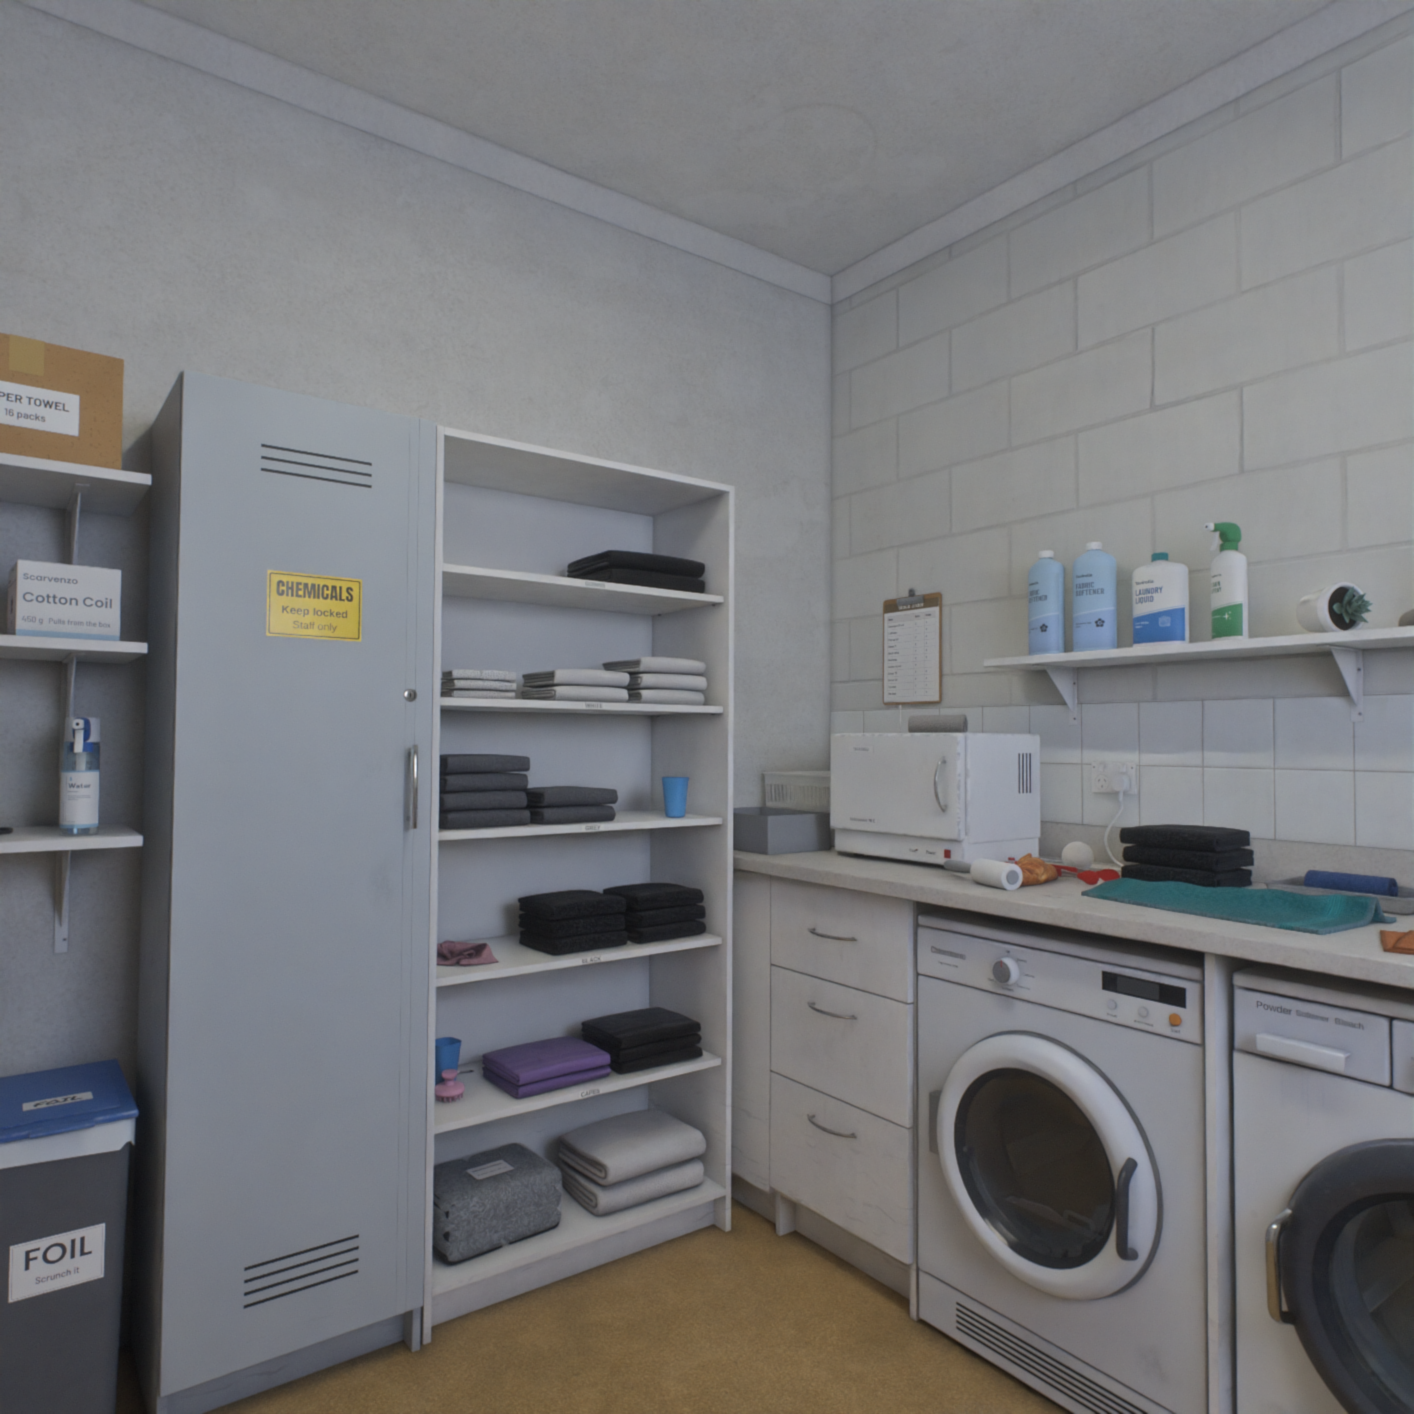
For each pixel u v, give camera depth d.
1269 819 2.059
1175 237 2.258
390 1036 1.890
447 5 1.971
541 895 2.347
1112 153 2.375
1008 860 2.229
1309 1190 1.415
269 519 1.779
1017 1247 1.797
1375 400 1.923
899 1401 1.788
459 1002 2.375
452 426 2.403
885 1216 2.080
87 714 1.936
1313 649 1.937
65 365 1.659
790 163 2.502
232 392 1.747
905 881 2.042
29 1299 1.581
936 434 2.819
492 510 2.454
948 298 2.795
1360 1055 1.401
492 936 2.430
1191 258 2.227
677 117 2.320
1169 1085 1.608
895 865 2.306
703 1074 2.490
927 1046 2.020
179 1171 1.670
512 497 2.488
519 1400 1.785
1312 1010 1.452
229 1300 1.712
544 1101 2.140
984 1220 1.848
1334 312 1.986
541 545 2.534
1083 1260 1.688
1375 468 1.920
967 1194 1.880
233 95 2.121
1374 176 1.934
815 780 2.744
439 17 2.004
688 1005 2.550
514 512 2.490
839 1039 2.204
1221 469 2.161
